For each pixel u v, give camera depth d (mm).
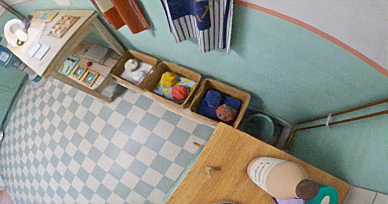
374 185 208
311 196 162
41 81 2004
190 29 645
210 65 951
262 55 591
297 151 798
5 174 1804
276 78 681
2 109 1870
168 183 1275
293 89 668
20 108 2065
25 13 1581
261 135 1151
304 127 817
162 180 1293
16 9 1538
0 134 1937
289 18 342
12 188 1686
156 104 1506
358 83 336
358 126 383
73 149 1583
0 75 1633
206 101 1066
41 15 1095
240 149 435
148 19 756
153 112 1490
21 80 2010
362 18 176
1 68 1602
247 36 536
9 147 1918
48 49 843
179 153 1332
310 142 706
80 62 1523
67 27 837
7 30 948
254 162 383
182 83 1142
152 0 583
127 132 1492
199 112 1056
